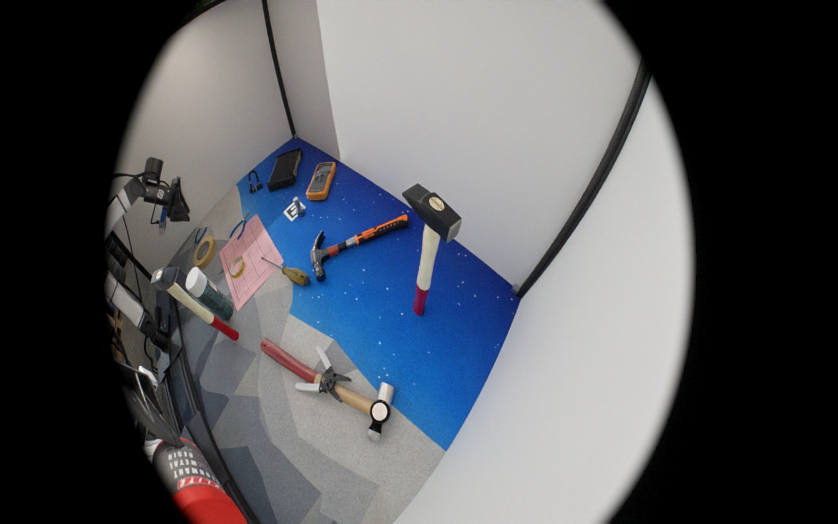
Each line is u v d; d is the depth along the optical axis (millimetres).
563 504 68
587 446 83
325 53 517
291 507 305
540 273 460
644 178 113
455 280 596
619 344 102
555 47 188
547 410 165
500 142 378
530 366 272
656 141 86
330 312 552
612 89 152
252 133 805
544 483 100
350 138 722
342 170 838
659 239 79
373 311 555
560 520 59
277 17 498
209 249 628
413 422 426
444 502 225
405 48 373
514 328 478
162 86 290
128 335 988
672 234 61
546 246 428
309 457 375
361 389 461
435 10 274
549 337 257
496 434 243
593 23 112
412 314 551
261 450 365
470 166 468
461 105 387
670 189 65
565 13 137
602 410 88
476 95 350
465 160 468
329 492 338
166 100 340
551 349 232
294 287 585
